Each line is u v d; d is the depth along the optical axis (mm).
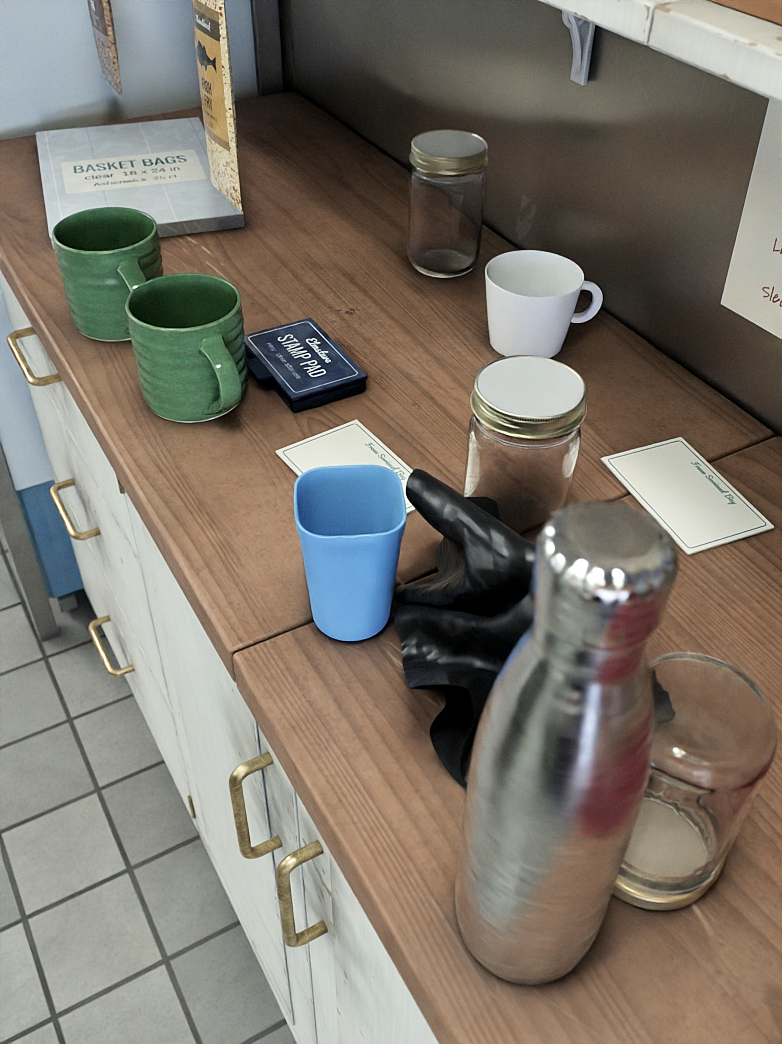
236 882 1147
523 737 352
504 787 368
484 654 593
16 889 1433
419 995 474
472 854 417
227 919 1406
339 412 800
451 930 482
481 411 612
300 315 913
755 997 461
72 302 857
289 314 913
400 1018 629
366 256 1002
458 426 789
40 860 1467
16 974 1342
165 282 785
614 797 359
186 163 1127
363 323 904
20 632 1798
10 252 992
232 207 1044
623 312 914
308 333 857
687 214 804
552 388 617
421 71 1079
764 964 472
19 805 1535
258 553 676
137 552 1007
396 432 782
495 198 1034
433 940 478
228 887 1236
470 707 563
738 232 759
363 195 1111
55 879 1445
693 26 463
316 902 768
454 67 1023
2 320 1394
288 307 923
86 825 1512
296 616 633
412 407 807
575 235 939
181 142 1173
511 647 560
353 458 752
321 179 1141
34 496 1634
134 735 1636
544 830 368
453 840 518
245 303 927
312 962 877
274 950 1050
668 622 636
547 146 932
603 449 771
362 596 583
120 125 1209
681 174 796
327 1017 904
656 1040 446
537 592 321
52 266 972
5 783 1563
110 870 1458
